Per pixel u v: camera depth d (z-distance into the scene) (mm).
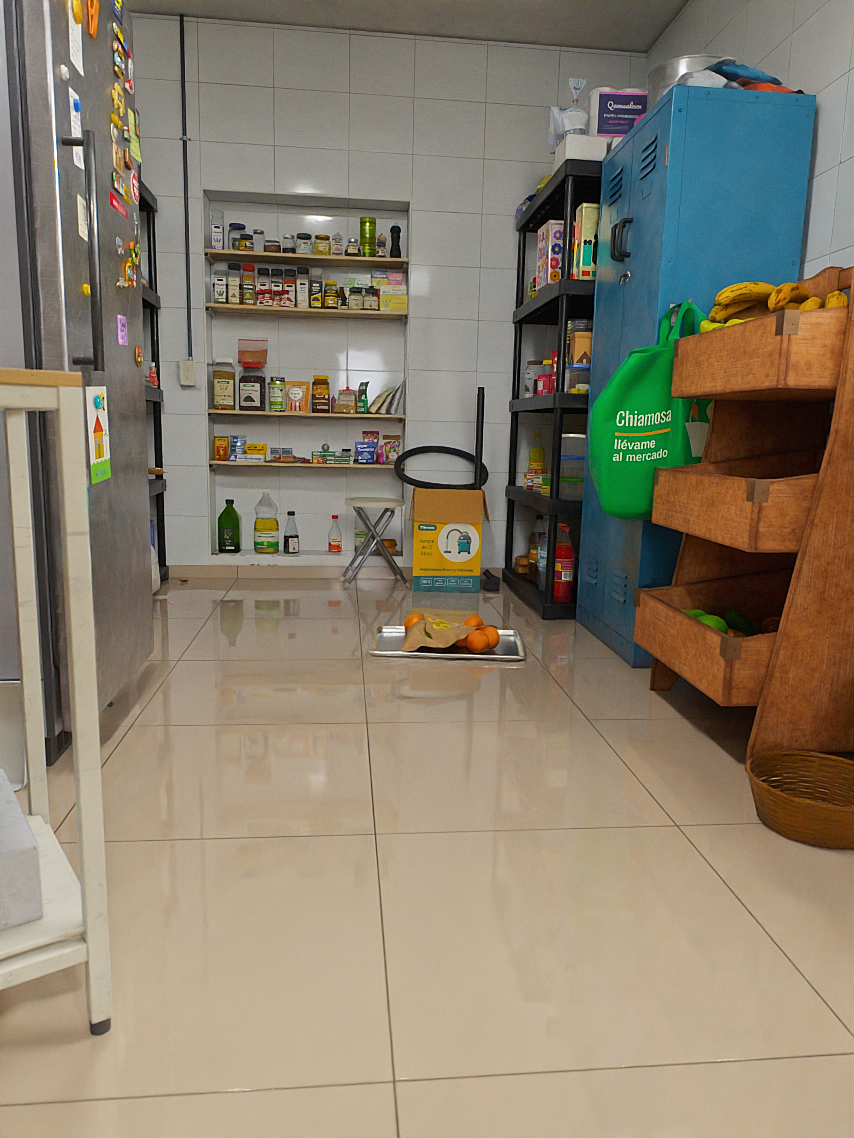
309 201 3990
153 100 3744
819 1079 989
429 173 3926
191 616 3299
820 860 1506
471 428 4164
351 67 3808
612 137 3176
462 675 2594
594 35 3772
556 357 3455
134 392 2151
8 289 1594
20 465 1195
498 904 1339
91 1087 949
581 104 3945
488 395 4144
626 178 2813
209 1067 983
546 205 3539
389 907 1322
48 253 1590
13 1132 886
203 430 4026
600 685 2528
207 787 1744
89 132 1587
